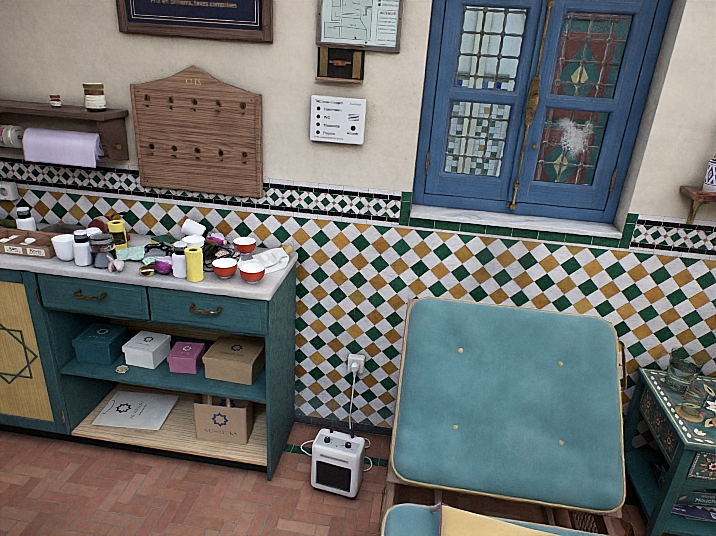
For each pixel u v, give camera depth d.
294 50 1.873
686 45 1.694
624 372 1.828
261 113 1.967
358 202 2.060
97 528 1.941
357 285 2.202
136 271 1.908
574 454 1.649
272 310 1.909
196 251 1.818
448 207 2.128
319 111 1.908
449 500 2.160
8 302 2.009
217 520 2.003
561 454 1.655
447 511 1.474
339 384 2.415
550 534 1.409
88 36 1.960
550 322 1.828
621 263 2.003
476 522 1.416
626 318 2.086
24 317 2.026
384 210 2.057
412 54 1.822
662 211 1.907
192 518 2.005
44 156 2.008
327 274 2.204
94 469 2.197
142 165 2.109
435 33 1.884
